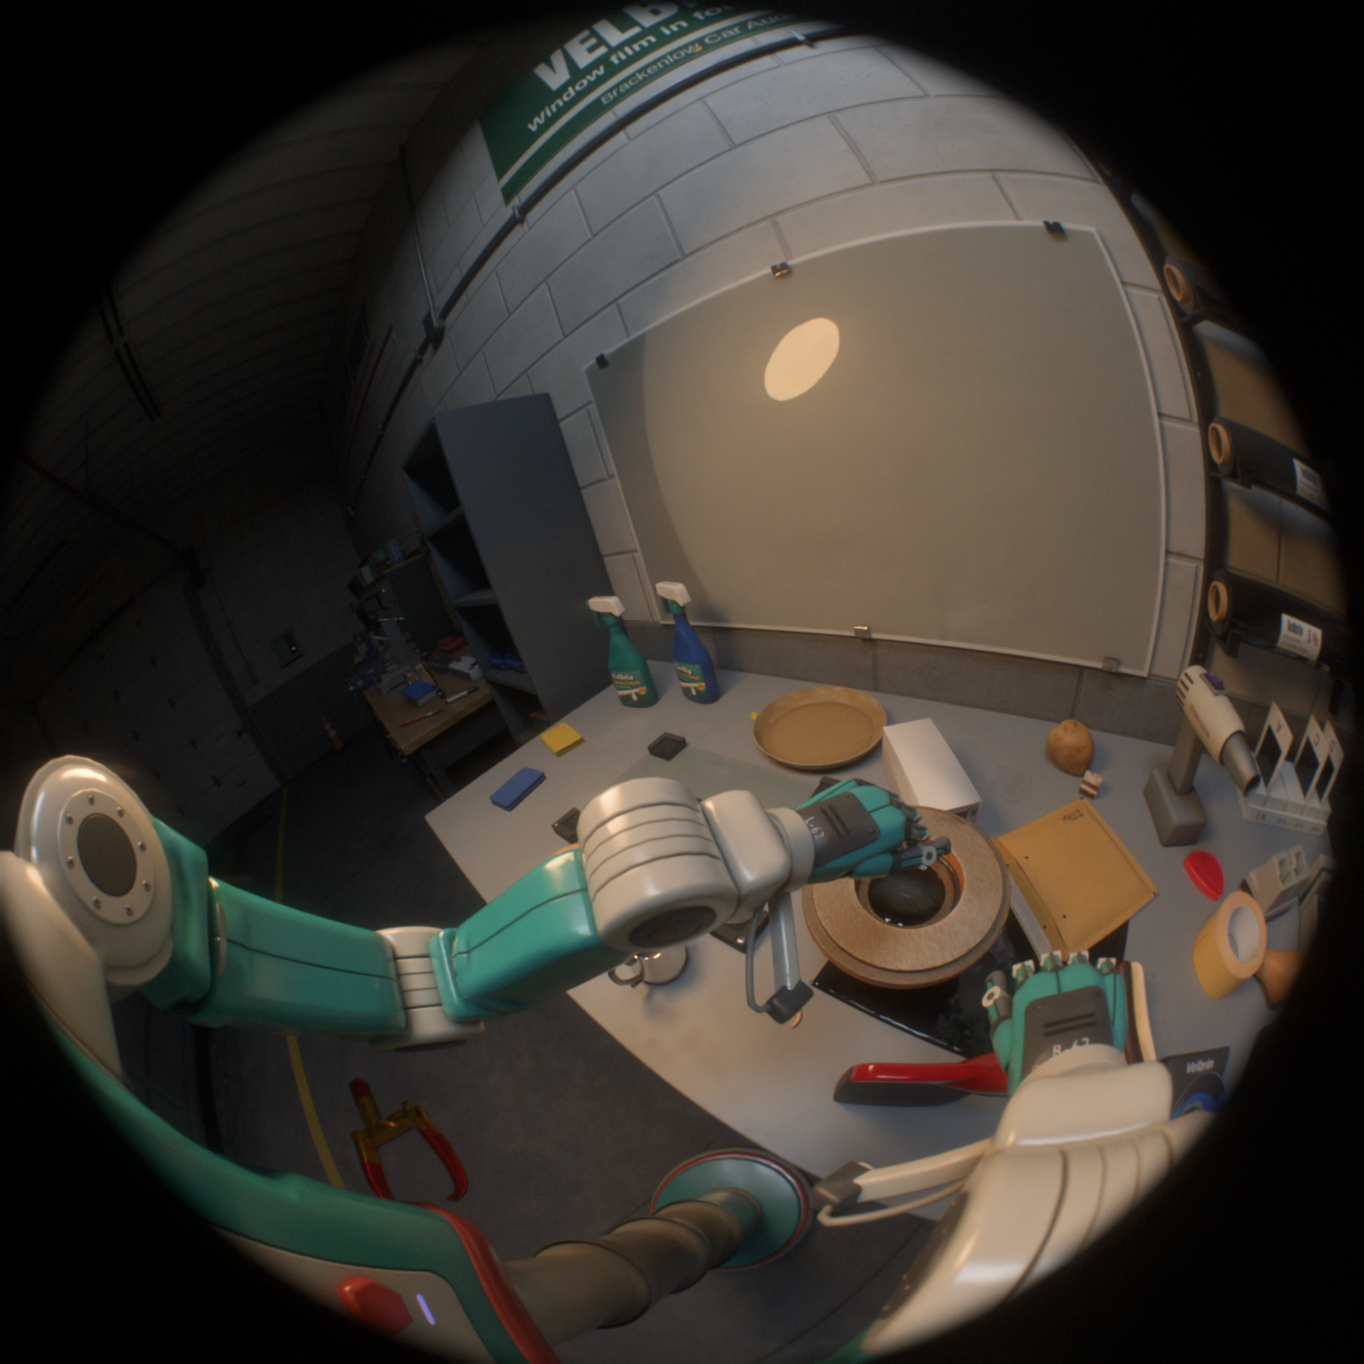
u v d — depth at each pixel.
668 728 0.899
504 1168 0.665
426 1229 0.055
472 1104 0.876
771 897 0.188
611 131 0.313
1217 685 0.186
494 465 0.886
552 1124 0.815
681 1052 0.338
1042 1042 0.066
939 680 0.687
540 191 0.501
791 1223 0.380
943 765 0.473
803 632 0.855
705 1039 0.345
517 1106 0.875
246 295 0.780
